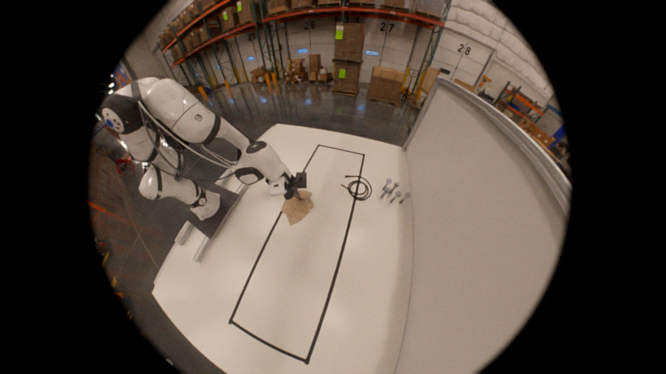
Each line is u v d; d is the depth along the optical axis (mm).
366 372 239
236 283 433
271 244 554
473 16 1748
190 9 2375
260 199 699
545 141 1604
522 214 133
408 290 427
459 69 3592
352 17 3526
